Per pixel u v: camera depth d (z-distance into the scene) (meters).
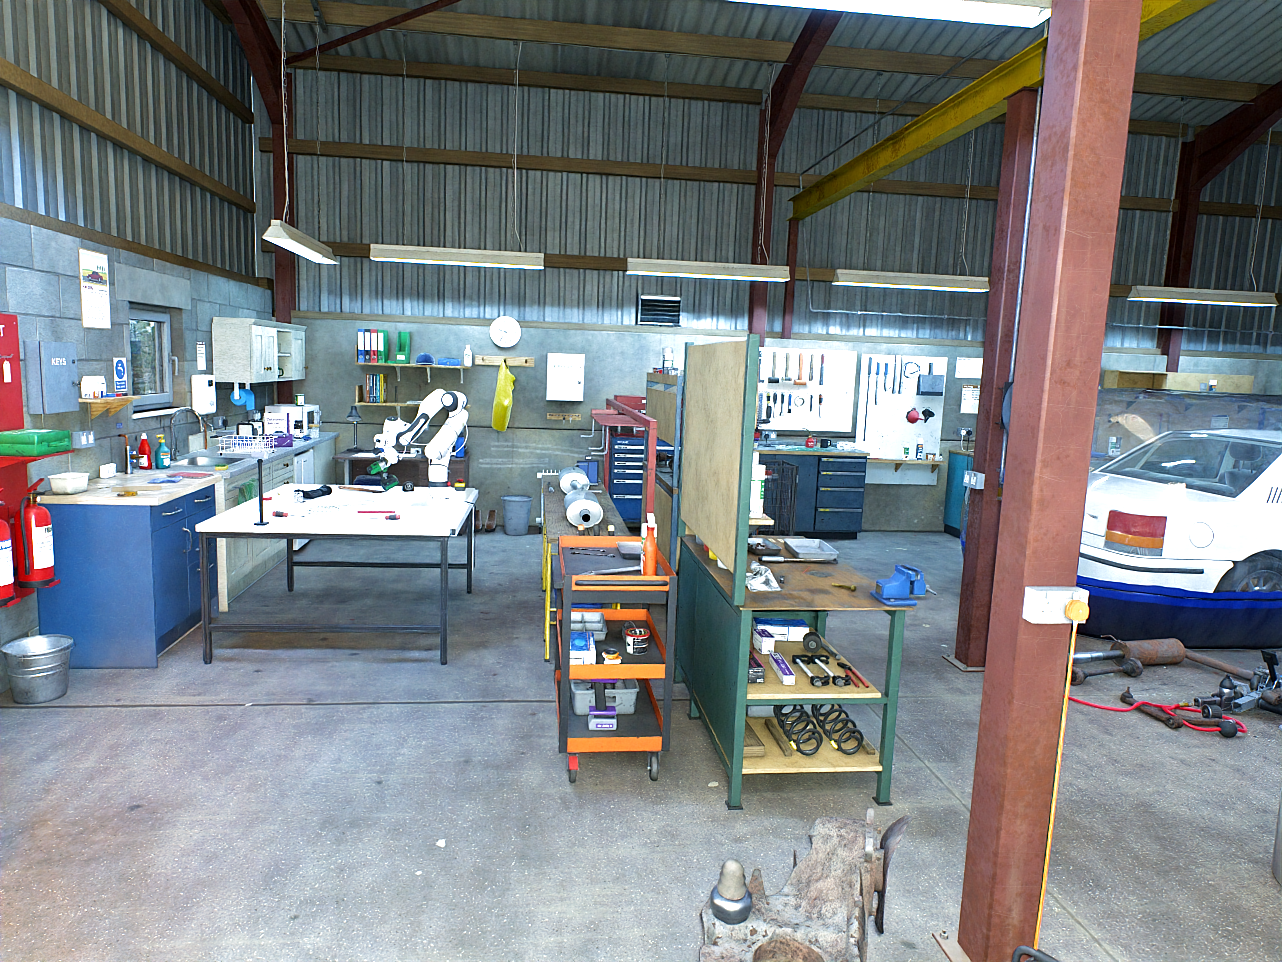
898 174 8.602
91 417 4.691
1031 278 2.144
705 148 8.359
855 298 8.736
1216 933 2.551
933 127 5.476
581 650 3.360
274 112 7.520
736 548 3.054
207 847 2.793
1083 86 1.979
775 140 7.987
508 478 8.371
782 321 8.677
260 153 7.865
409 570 6.510
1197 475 8.633
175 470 5.168
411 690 4.172
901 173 8.606
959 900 2.664
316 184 7.981
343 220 8.034
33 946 2.304
